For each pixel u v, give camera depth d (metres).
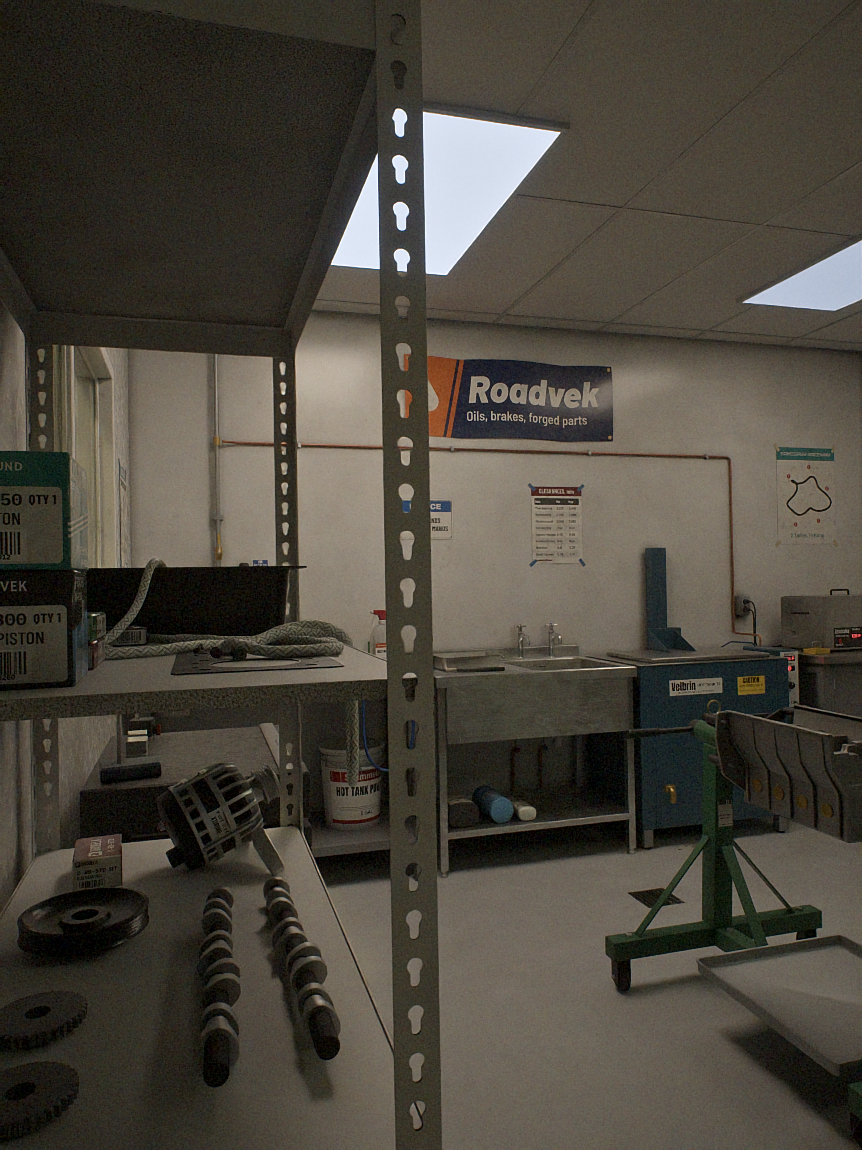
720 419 4.718
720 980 2.259
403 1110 0.642
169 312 1.425
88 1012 0.870
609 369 4.514
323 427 4.070
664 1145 1.878
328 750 3.698
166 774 1.733
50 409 1.421
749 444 4.772
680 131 2.489
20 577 0.619
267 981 0.931
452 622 4.246
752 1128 1.930
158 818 1.648
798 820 2.216
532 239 3.260
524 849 3.956
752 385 4.783
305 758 4.023
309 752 4.029
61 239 1.119
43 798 1.409
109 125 0.845
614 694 3.818
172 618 1.173
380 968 2.764
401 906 0.644
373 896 3.399
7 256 1.172
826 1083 2.095
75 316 1.431
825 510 4.913
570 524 4.440
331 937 1.043
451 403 4.257
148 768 1.705
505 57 2.121
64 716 0.580
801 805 2.201
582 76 2.207
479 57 2.119
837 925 3.035
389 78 0.650
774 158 2.661
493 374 4.317
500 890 3.439
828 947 2.494
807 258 3.509
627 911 3.198
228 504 3.936
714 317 4.286
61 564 0.627
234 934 1.057
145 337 1.464
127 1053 0.792
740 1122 1.952
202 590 1.182
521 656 4.278
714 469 4.703
